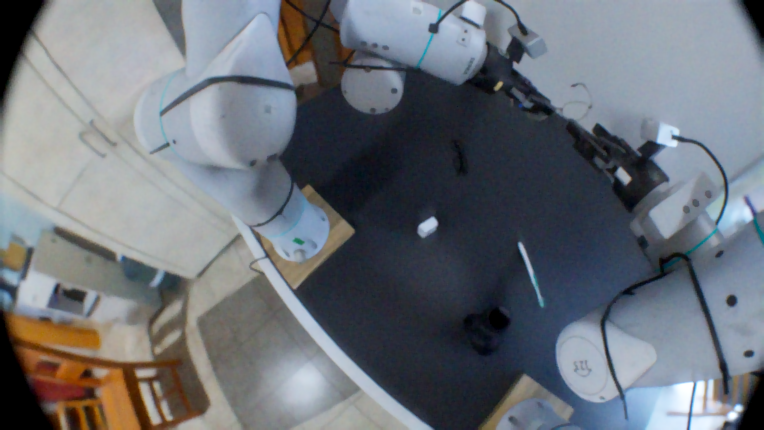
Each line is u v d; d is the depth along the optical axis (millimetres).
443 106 763
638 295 110
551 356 346
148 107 116
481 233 506
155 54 344
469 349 375
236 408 705
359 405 791
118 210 469
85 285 389
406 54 233
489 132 692
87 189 313
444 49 217
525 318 398
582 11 410
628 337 95
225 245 1193
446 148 647
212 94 106
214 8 88
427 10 192
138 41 267
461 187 574
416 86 839
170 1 389
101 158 333
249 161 158
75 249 398
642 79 394
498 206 543
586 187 578
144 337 796
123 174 441
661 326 70
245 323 971
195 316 950
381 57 257
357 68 256
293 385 823
